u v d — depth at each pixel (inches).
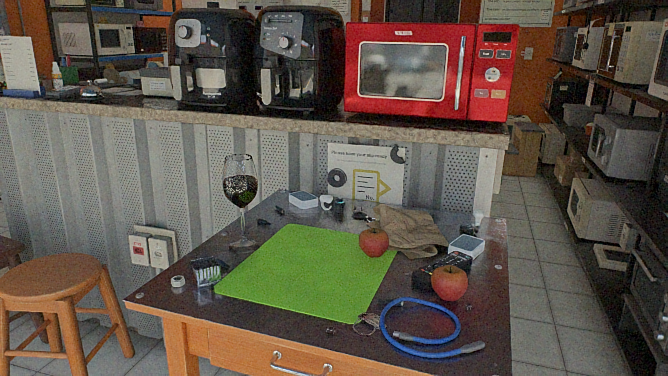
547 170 164.75
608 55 93.58
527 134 163.25
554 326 82.03
